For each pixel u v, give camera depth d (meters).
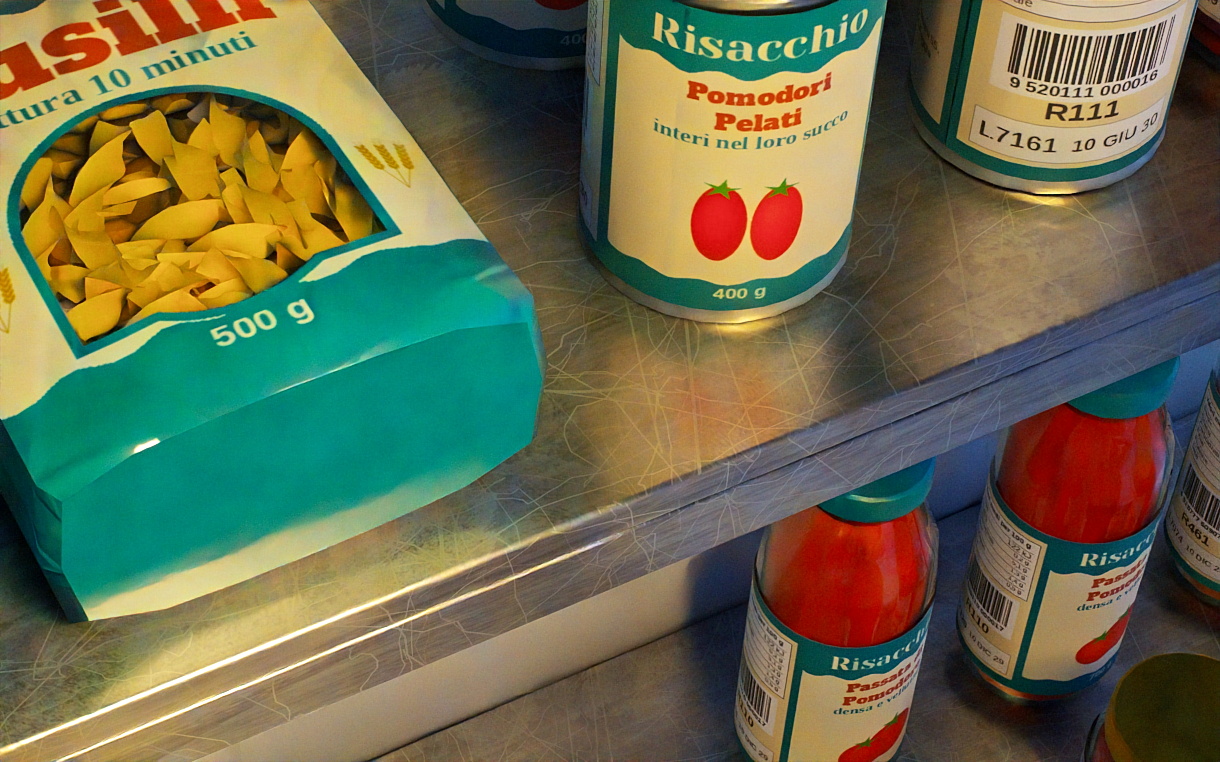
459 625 0.657
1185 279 0.717
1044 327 0.702
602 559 0.668
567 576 0.666
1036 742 1.191
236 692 0.630
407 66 0.757
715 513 0.680
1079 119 0.714
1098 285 0.713
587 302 0.700
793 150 0.655
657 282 0.691
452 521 0.650
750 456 0.670
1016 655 1.173
